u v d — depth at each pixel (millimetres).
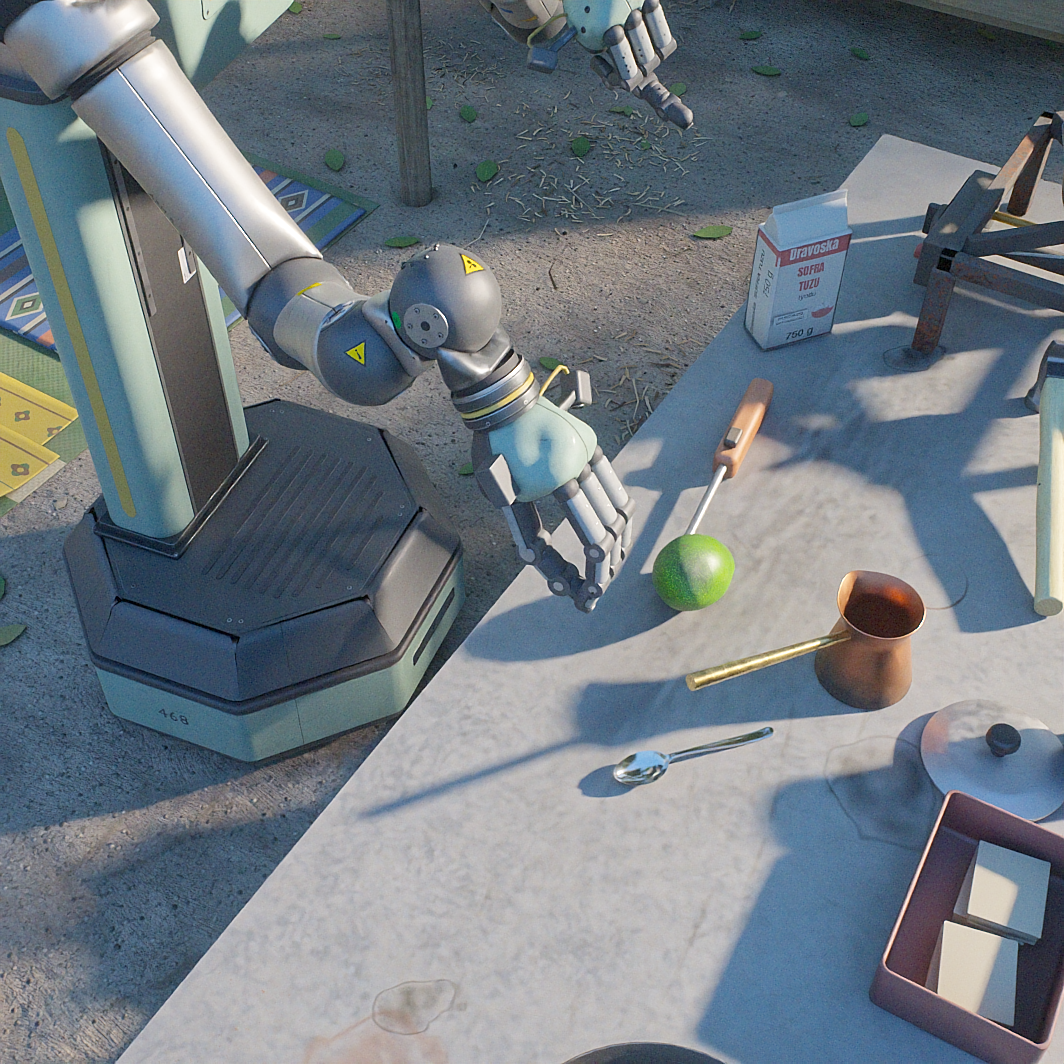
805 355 1460
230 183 1217
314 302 1098
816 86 3269
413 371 995
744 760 1124
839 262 1411
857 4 3522
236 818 1967
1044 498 1264
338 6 3511
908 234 1601
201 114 1217
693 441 1373
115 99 1186
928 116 3179
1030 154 1503
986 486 1332
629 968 1007
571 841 1074
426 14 3491
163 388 1801
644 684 1174
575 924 1029
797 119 3174
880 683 1141
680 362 2619
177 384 1832
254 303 1249
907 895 992
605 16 1324
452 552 2038
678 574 1168
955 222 1487
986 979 975
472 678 1178
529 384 986
